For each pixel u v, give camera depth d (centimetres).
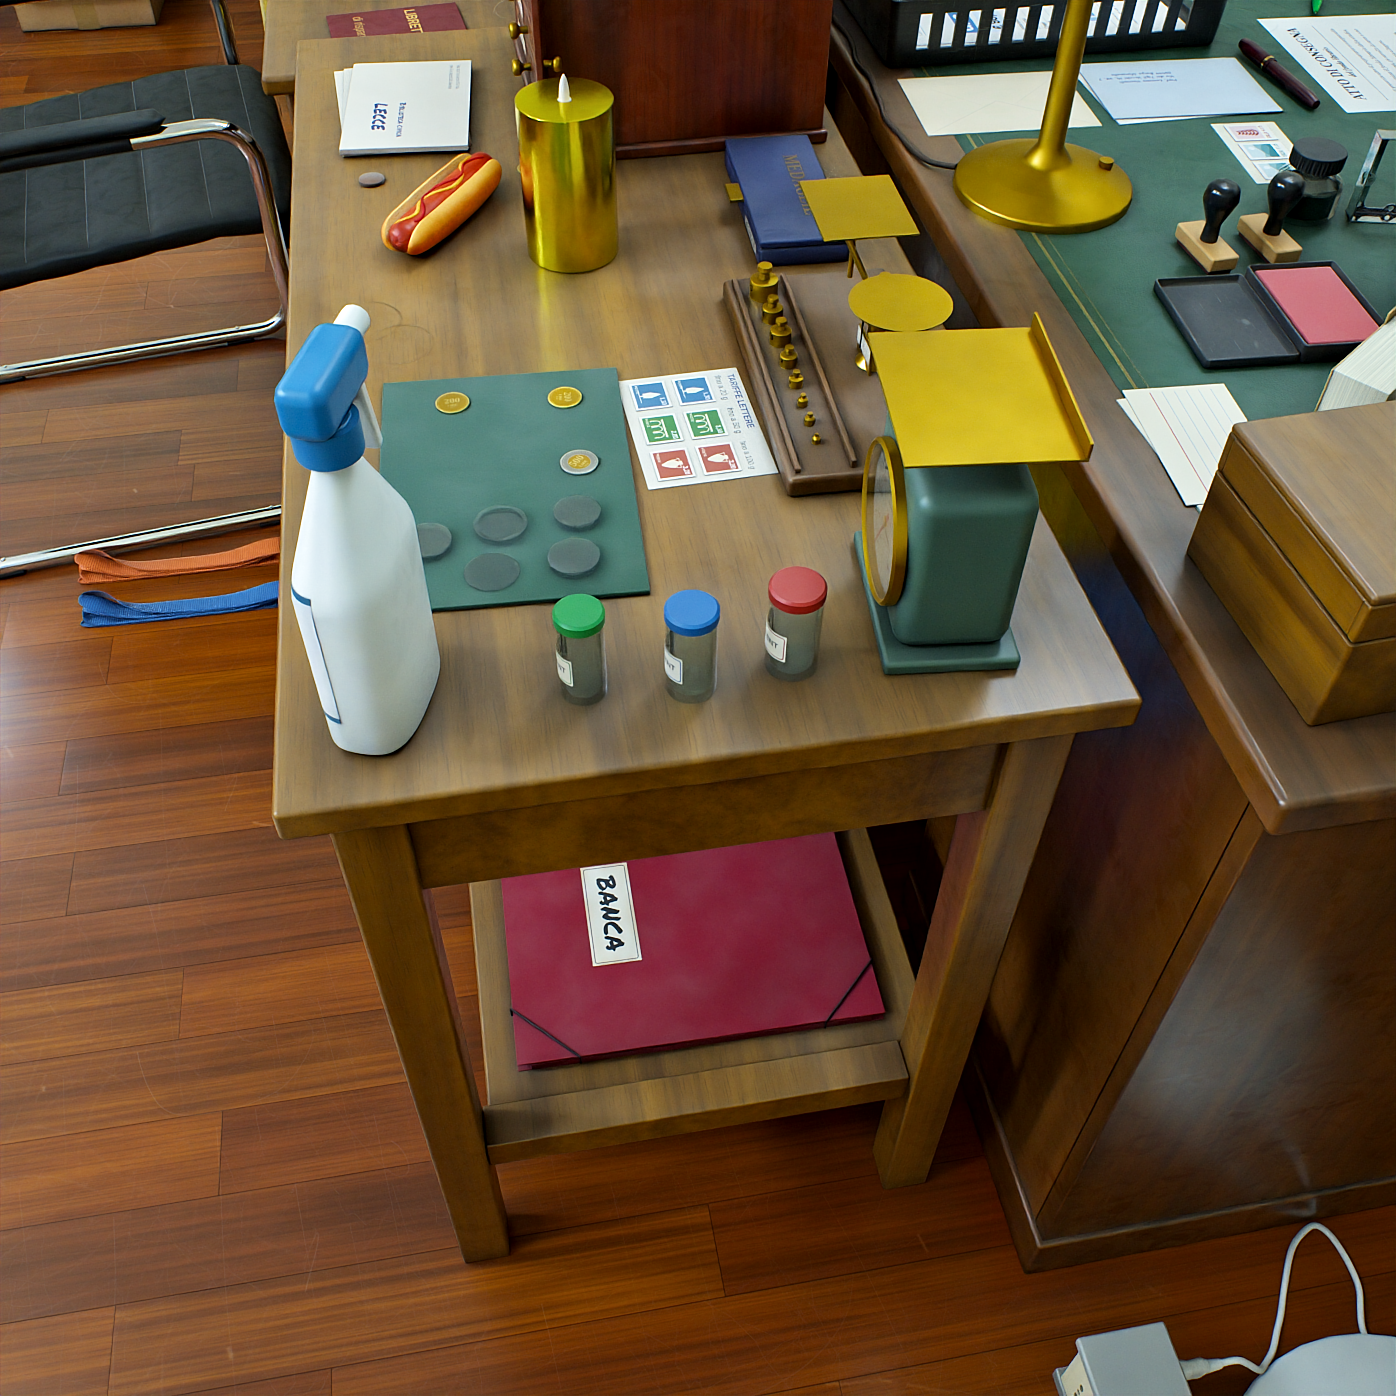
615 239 111.0
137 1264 130.3
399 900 85.4
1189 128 124.2
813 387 97.8
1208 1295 129.5
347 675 71.5
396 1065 144.3
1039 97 127.8
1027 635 83.7
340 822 75.3
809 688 80.6
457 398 98.3
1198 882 87.3
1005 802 89.3
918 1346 126.2
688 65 118.5
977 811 92.6
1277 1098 110.0
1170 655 83.0
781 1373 124.5
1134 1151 113.0
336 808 74.5
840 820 88.9
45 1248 131.2
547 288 108.9
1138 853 95.5
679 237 114.3
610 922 129.4
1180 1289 129.8
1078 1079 111.9
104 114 188.7
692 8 115.0
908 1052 119.1
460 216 112.8
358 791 75.1
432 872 85.2
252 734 174.4
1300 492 74.5
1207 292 105.4
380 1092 142.3
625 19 114.6
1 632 186.0
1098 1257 130.5
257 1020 147.6
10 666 181.8
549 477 92.7
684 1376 124.3
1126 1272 130.8
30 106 192.3
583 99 103.5
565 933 128.6
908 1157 130.6
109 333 233.6
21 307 238.7
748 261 111.9
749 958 127.0
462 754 77.0
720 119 122.6
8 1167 136.5
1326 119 125.7
